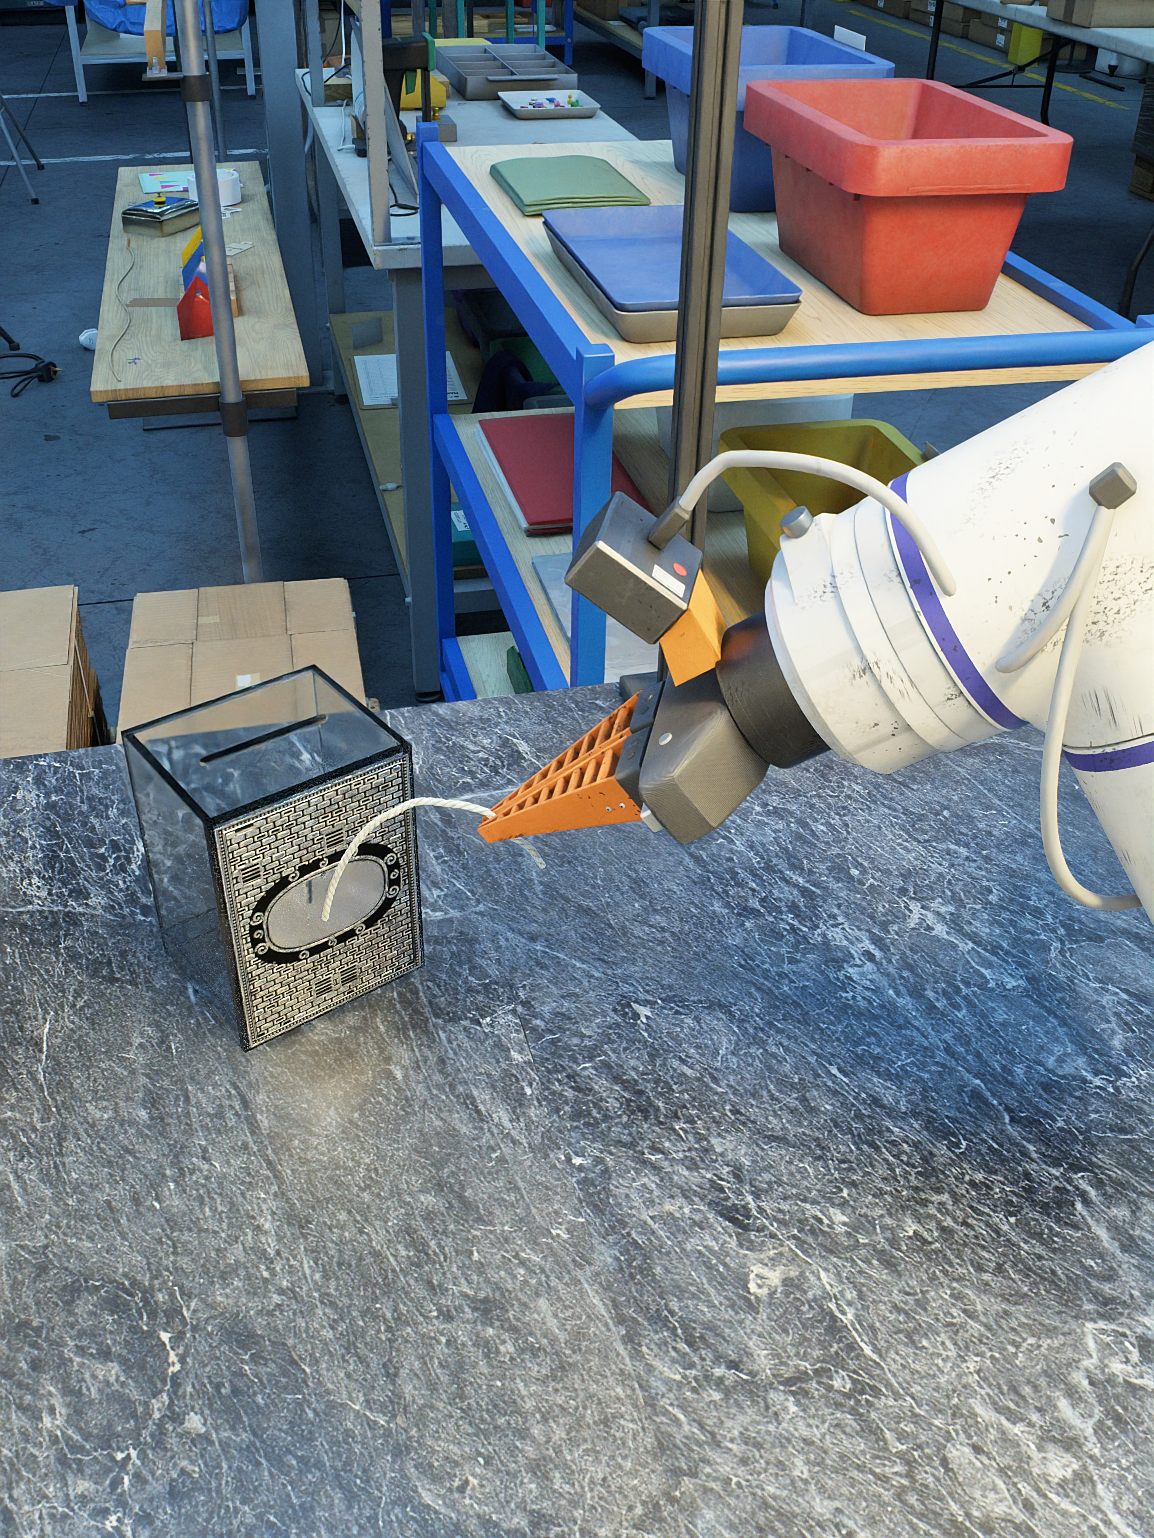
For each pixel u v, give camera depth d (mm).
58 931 768
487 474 1805
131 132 6117
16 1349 564
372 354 3143
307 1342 570
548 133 2566
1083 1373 563
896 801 879
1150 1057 705
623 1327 579
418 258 1947
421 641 2321
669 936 774
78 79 6535
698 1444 538
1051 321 1237
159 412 1984
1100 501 432
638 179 1639
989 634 466
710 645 535
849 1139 661
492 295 3040
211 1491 519
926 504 477
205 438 3307
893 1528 512
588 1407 550
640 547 522
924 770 906
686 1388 557
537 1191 634
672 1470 529
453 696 2121
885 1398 554
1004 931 781
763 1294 592
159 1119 663
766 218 1504
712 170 758
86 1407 545
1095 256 4741
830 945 770
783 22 9274
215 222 1829
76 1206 622
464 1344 571
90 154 5757
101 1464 526
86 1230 612
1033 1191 637
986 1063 701
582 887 806
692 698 555
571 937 772
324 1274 597
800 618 499
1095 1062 702
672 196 1575
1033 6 4406
